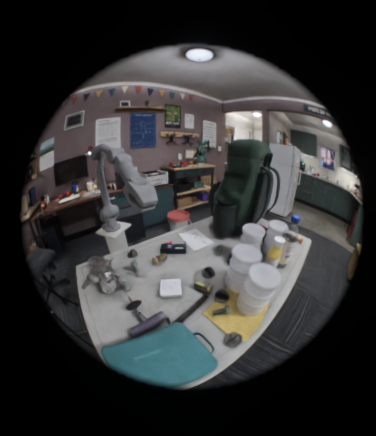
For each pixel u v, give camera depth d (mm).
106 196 728
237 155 563
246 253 574
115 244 799
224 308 332
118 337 245
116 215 793
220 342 257
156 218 2220
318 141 2725
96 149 591
